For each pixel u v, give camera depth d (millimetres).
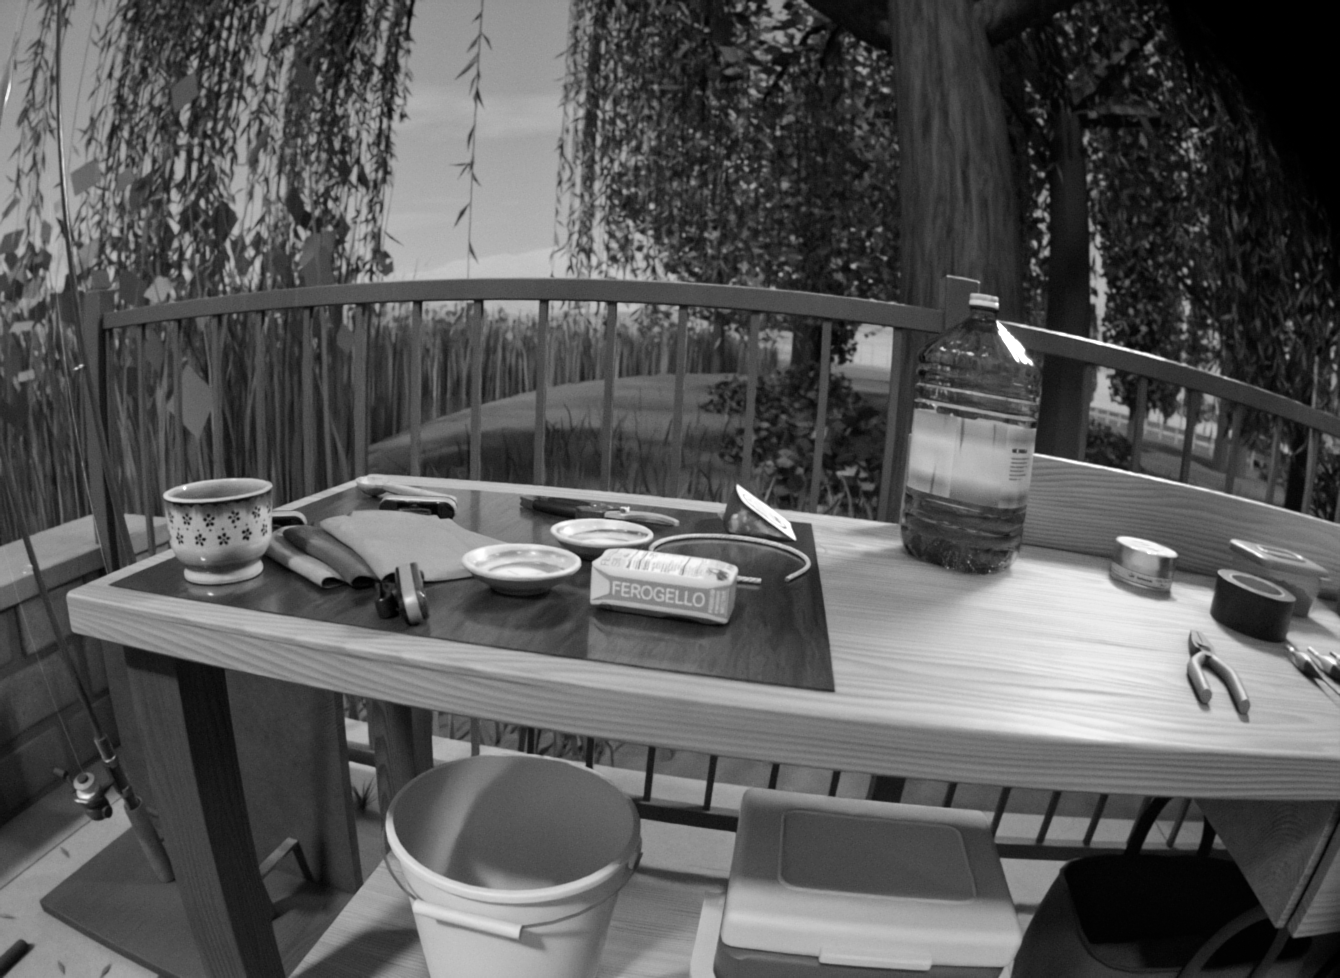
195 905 730
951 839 805
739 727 463
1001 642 561
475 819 1033
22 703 1514
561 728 496
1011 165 2122
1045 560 828
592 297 1258
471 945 810
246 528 618
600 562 588
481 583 655
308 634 537
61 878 1330
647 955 1022
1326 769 341
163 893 1315
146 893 1305
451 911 770
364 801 1721
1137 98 3783
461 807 1018
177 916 1260
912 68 2085
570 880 1038
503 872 1063
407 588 554
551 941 809
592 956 879
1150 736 399
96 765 1769
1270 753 360
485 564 664
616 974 985
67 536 1791
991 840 798
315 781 1325
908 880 740
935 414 729
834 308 1154
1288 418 921
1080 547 876
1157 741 392
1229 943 762
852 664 517
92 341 1551
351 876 1376
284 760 1332
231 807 721
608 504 972
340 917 1065
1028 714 439
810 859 788
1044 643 560
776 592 659
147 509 1664
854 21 2482
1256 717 410
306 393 1462
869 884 740
